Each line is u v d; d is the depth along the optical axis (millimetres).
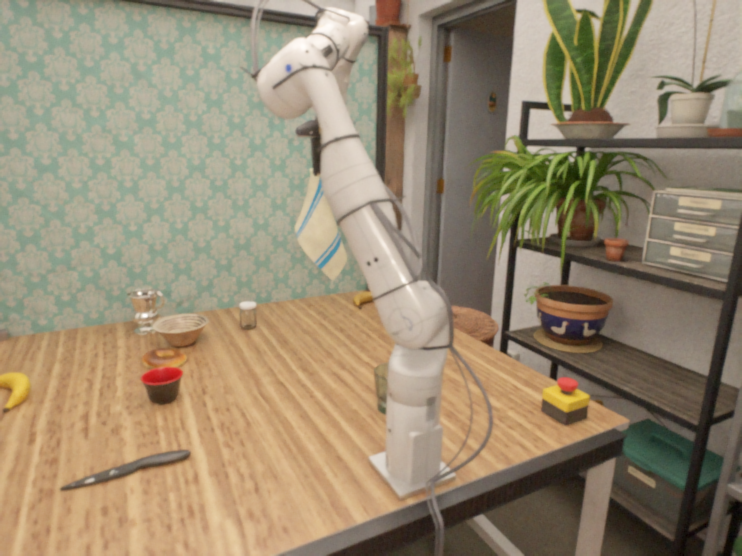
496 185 1780
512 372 1255
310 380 1191
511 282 1929
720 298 1237
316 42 866
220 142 1571
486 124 3250
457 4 2716
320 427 992
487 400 770
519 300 2408
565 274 2063
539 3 2120
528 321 2366
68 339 1410
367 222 732
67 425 982
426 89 3077
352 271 1911
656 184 1737
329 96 736
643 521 1494
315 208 1182
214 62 1510
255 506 771
